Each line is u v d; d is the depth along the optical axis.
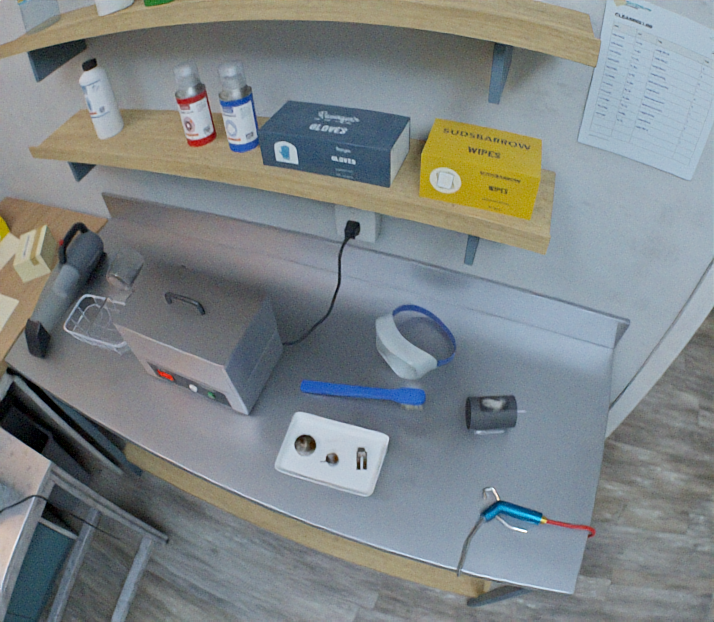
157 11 0.542
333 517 0.823
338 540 1.450
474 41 0.637
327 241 1.103
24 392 1.198
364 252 1.085
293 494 0.852
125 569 1.487
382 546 0.787
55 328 1.101
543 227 0.675
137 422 0.941
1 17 0.814
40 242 1.198
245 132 0.783
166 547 1.559
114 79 0.922
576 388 0.962
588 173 0.737
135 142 0.873
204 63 0.828
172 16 0.545
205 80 0.862
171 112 0.940
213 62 0.820
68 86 0.977
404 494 0.847
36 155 0.919
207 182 1.104
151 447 0.907
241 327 0.839
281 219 1.118
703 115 0.549
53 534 1.348
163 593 1.442
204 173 0.786
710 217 0.678
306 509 0.833
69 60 0.824
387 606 1.437
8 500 0.859
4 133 1.232
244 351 0.854
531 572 0.736
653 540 1.477
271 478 0.871
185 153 0.826
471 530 0.797
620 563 1.444
